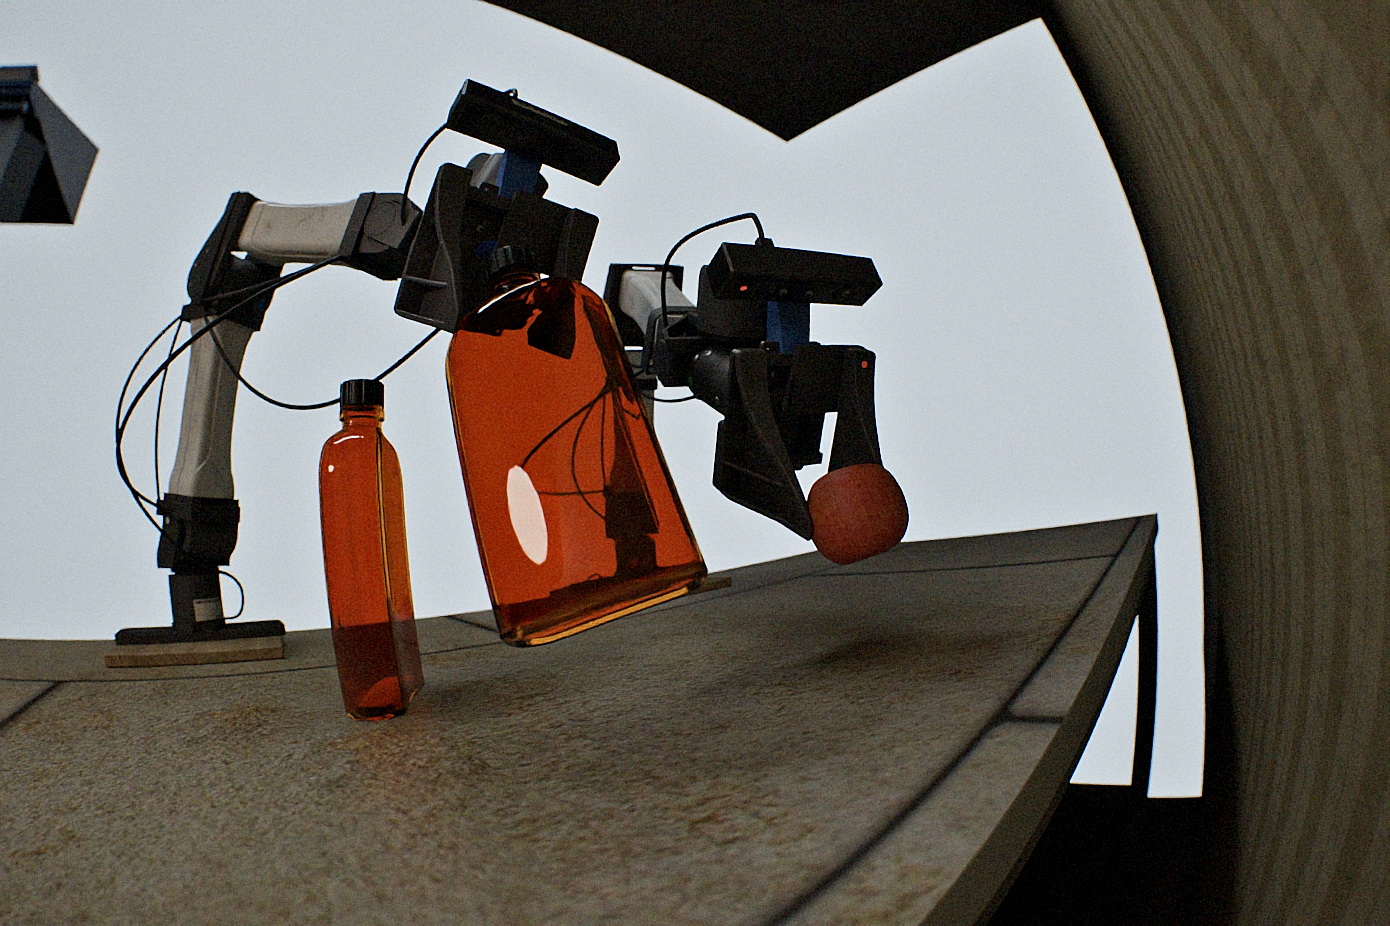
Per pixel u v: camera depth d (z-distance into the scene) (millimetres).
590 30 2377
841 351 401
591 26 2350
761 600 659
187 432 417
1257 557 345
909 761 191
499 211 351
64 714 166
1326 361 126
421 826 158
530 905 117
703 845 151
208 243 420
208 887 88
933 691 265
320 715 270
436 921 104
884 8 2332
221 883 92
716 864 139
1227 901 233
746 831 157
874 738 220
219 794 147
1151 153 485
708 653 422
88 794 104
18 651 246
